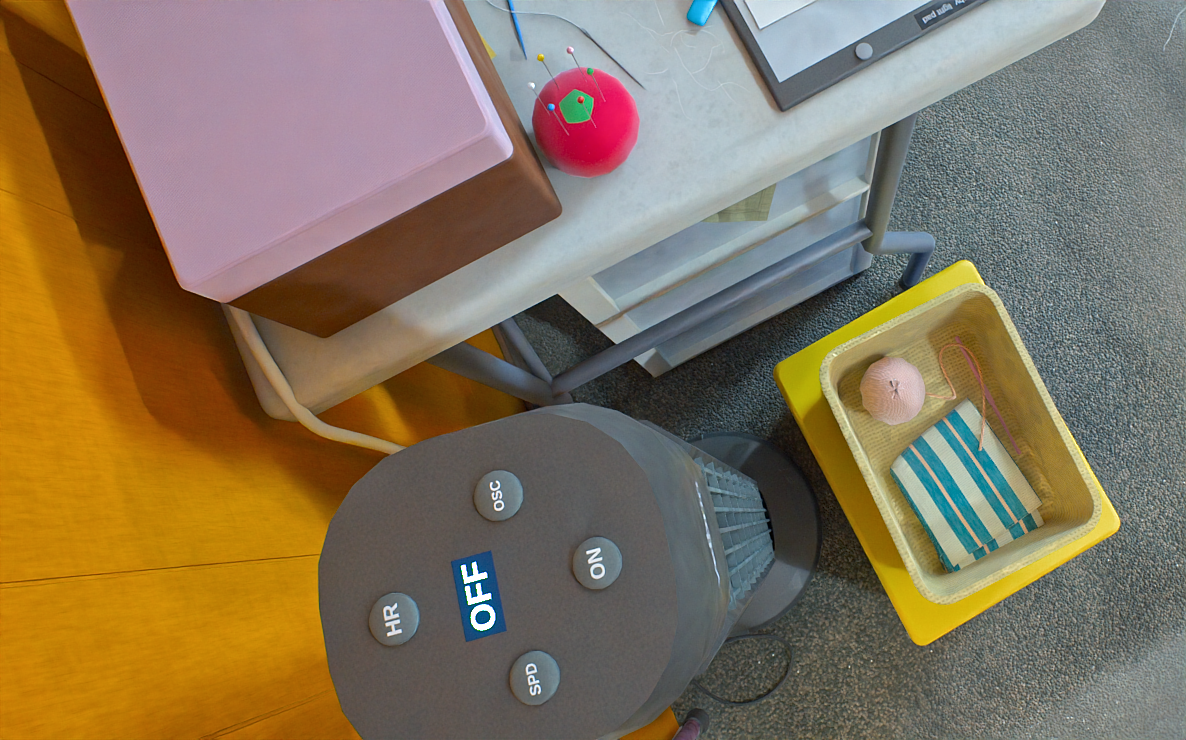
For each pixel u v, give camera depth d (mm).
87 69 557
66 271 453
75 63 547
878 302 1302
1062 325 1293
